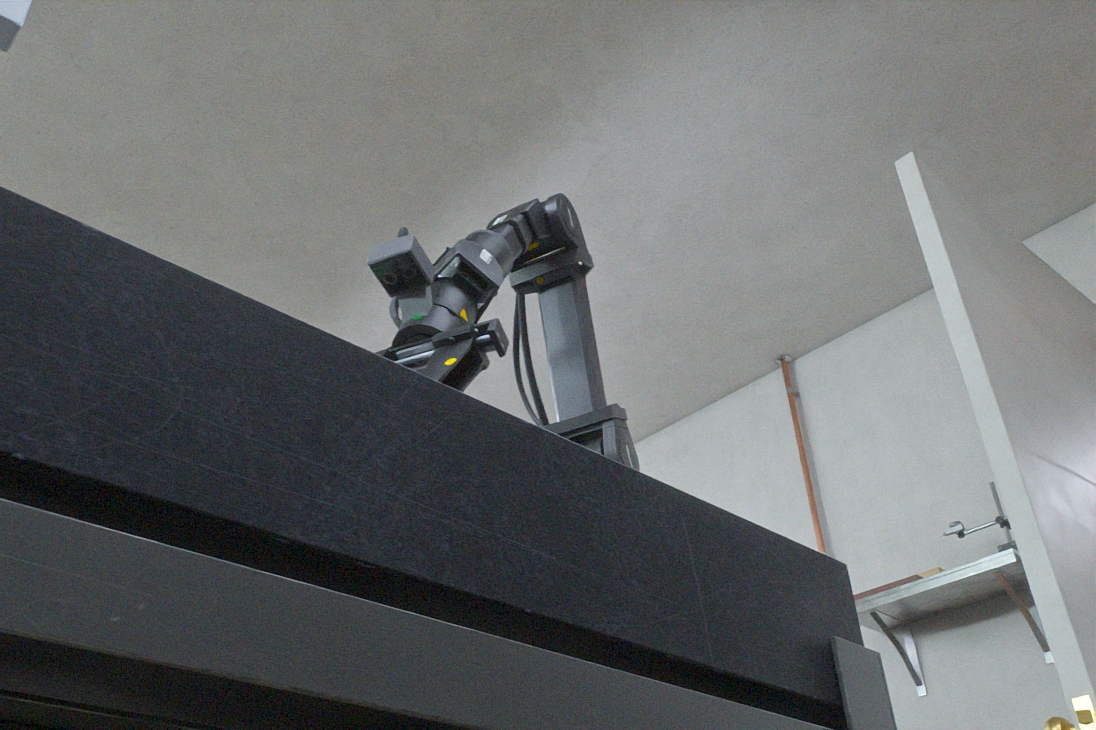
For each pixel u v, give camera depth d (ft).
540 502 2.386
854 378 10.771
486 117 8.382
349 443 2.063
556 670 2.169
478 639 2.057
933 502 9.564
